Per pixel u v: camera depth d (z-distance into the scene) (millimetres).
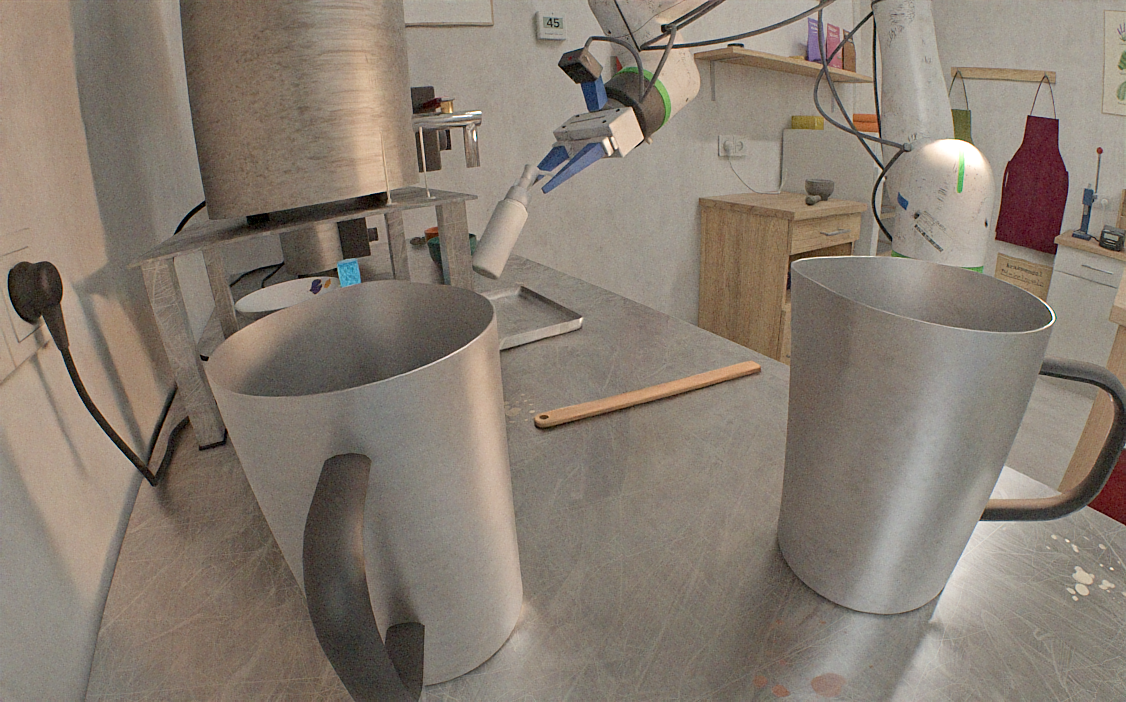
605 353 579
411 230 1429
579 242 1718
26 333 238
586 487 361
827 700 188
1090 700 135
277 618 253
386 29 455
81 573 248
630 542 306
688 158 1831
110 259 436
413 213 1416
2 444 201
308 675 219
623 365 547
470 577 204
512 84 1425
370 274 1029
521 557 301
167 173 729
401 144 510
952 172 487
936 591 220
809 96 2064
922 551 202
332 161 446
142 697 189
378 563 178
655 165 1768
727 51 1554
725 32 1729
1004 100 2200
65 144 337
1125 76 1495
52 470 251
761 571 271
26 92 259
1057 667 160
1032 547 236
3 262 218
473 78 1364
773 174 2089
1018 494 283
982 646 189
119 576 268
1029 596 205
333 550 119
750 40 1799
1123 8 1362
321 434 153
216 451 422
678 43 656
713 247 1913
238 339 210
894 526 203
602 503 344
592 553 300
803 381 247
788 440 274
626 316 688
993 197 491
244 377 213
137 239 536
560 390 504
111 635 222
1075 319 1791
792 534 264
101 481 321
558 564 293
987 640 191
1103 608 177
